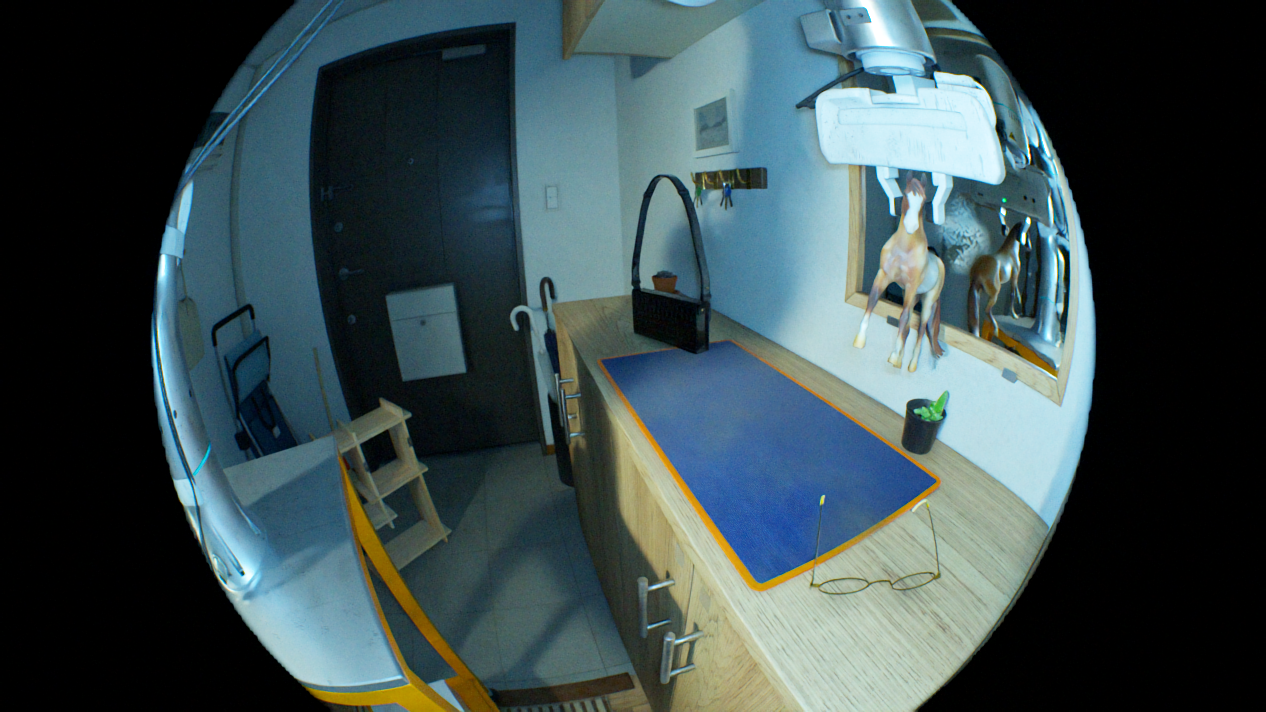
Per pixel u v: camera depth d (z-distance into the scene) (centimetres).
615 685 86.3
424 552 136.3
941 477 36.2
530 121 155.0
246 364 113.0
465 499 170.7
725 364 72.0
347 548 28.4
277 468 37.7
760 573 29.5
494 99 158.8
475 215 174.3
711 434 51.3
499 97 159.1
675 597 43.4
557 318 109.6
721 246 100.9
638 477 52.7
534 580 128.4
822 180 62.0
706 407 58.0
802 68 57.5
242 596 14.9
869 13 18.2
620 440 59.8
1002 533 23.4
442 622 104.7
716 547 33.7
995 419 34.1
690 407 58.3
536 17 137.6
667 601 46.9
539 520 159.8
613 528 77.4
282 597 19.2
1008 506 26.5
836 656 19.8
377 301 171.5
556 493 177.0
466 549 140.9
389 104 143.4
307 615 18.8
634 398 61.8
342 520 31.9
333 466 40.4
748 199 85.5
